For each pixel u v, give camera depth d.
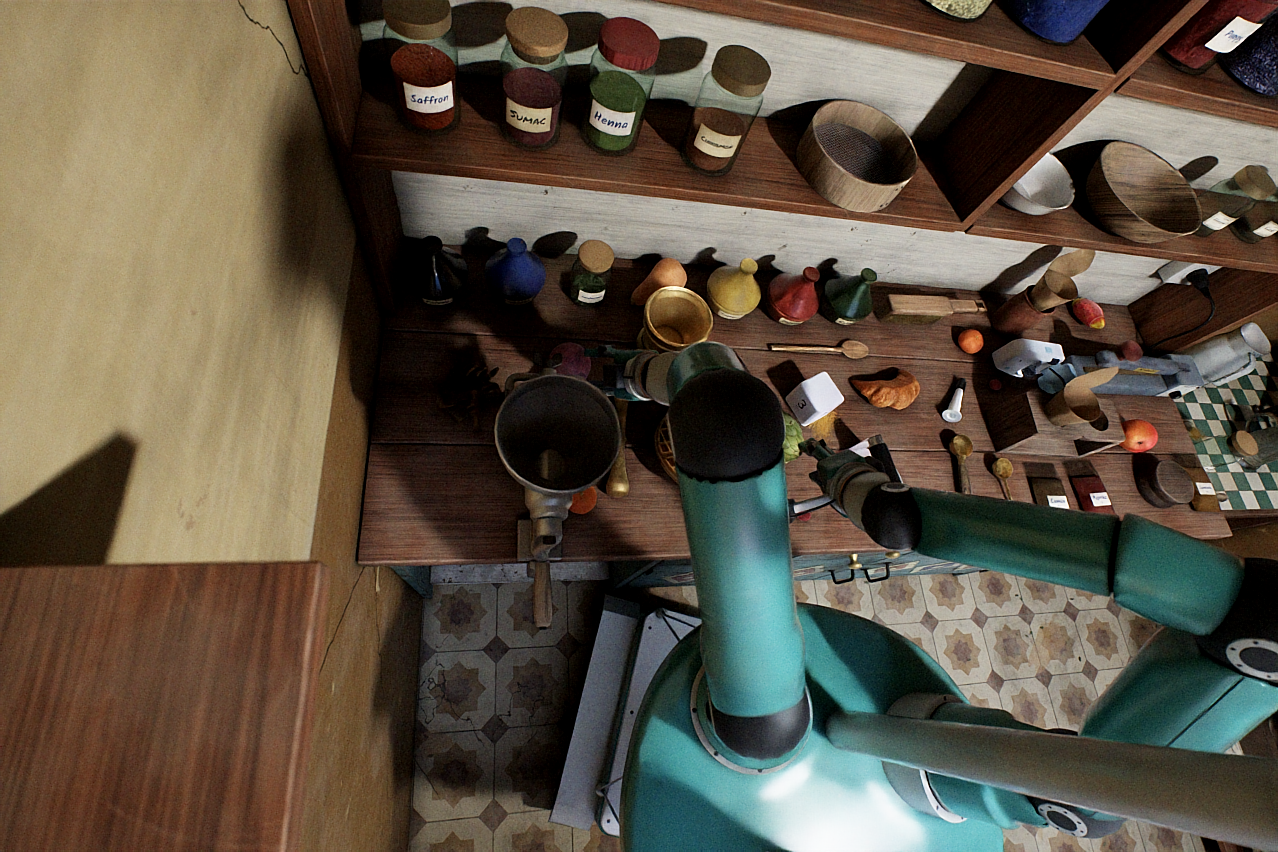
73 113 0.274
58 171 0.266
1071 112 0.694
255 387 0.493
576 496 0.914
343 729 0.794
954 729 0.570
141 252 0.331
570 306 1.088
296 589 0.231
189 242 0.382
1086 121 0.898
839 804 0.744
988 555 0.537
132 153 0.320
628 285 1.134
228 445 0.446
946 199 0.879
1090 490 1.160
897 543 0.607
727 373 0.441
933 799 0.727
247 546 0.483
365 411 0.895
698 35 0.740
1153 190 0.952
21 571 0.214
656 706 0.760
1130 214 0.860
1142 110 0.883
